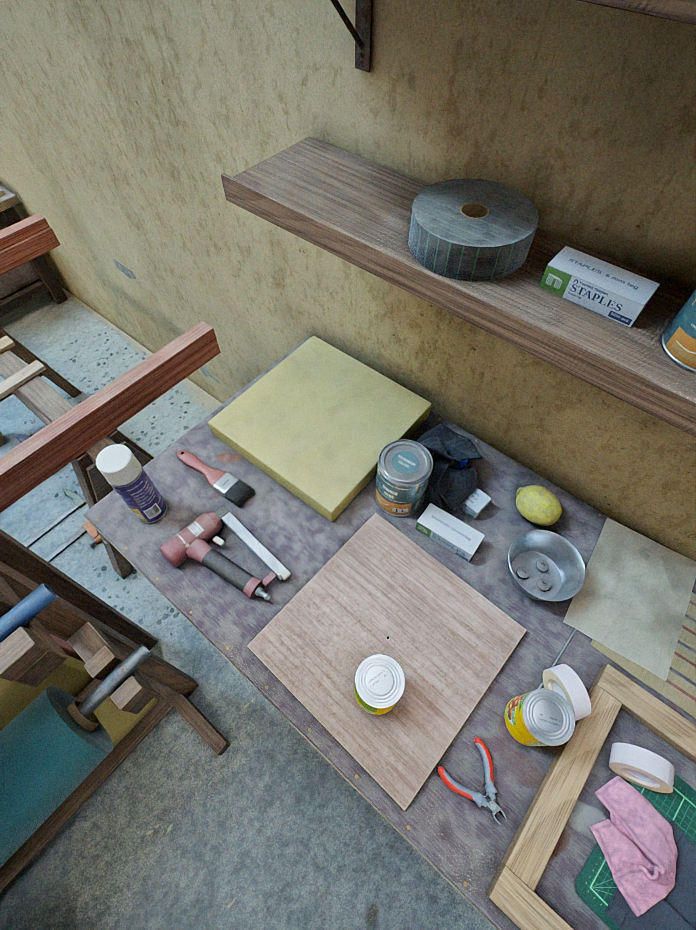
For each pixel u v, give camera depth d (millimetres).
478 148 698
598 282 585
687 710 805
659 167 575
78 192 1687
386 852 1298
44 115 1481
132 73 1086
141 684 794
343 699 803
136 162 1317
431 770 748
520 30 576
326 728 780
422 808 734
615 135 583
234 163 1061
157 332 2100
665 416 541
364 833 1321
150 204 1416
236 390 1941
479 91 648
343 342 1237
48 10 1134
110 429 1294
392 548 950
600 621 884
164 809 1351
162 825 1331
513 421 1021
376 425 1074
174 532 987
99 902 1244
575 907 672
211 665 1559
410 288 666
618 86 551
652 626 879
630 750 714
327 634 860
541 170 662
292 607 887
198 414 2130
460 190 671
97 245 1894
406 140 762
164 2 896
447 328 969
